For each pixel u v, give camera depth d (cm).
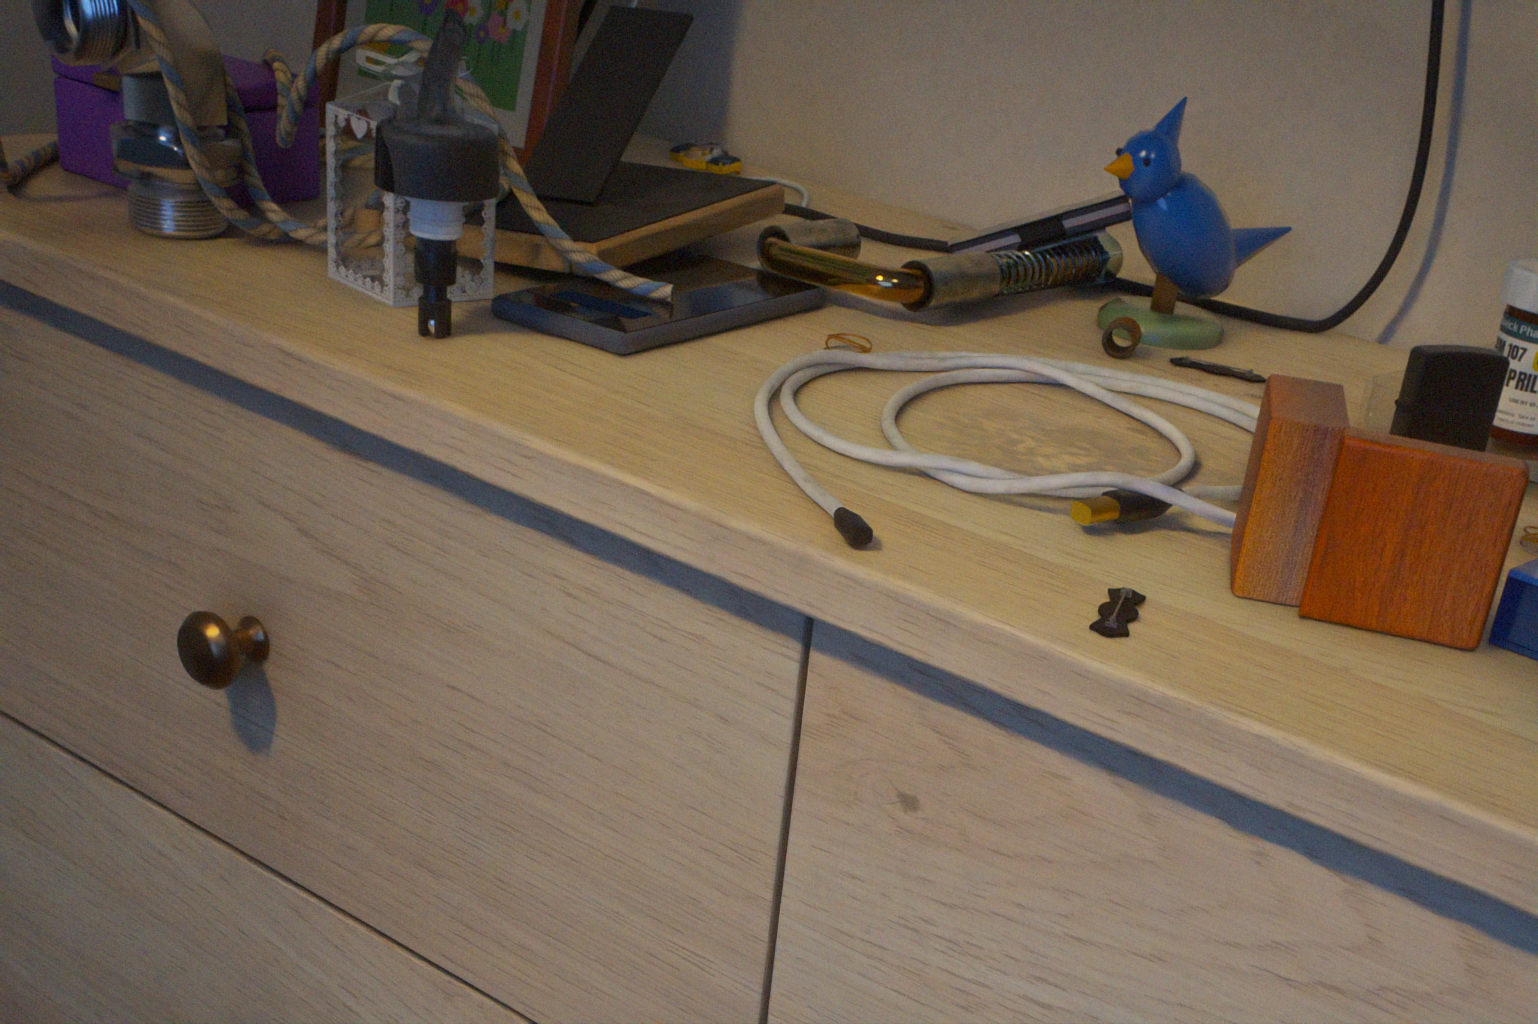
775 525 69.8
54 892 111.2
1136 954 67.9
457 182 79.2
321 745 91.6
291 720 92.4
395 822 90.3
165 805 101.4
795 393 83.3
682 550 72.0
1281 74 103.3
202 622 89.0
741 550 70.3
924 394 85.4
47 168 100.8
